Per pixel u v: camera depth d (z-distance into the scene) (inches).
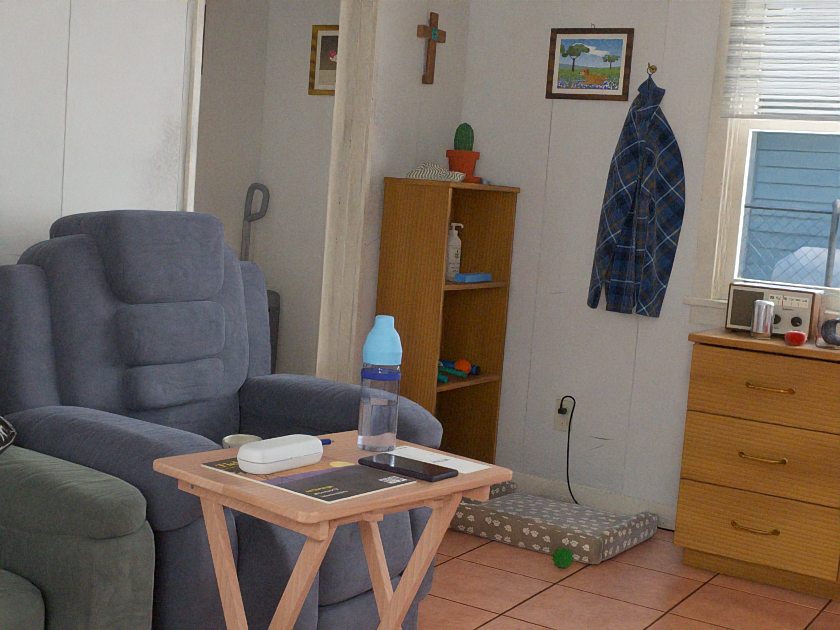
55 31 112.39
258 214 189.64
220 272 114.56
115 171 120.93
